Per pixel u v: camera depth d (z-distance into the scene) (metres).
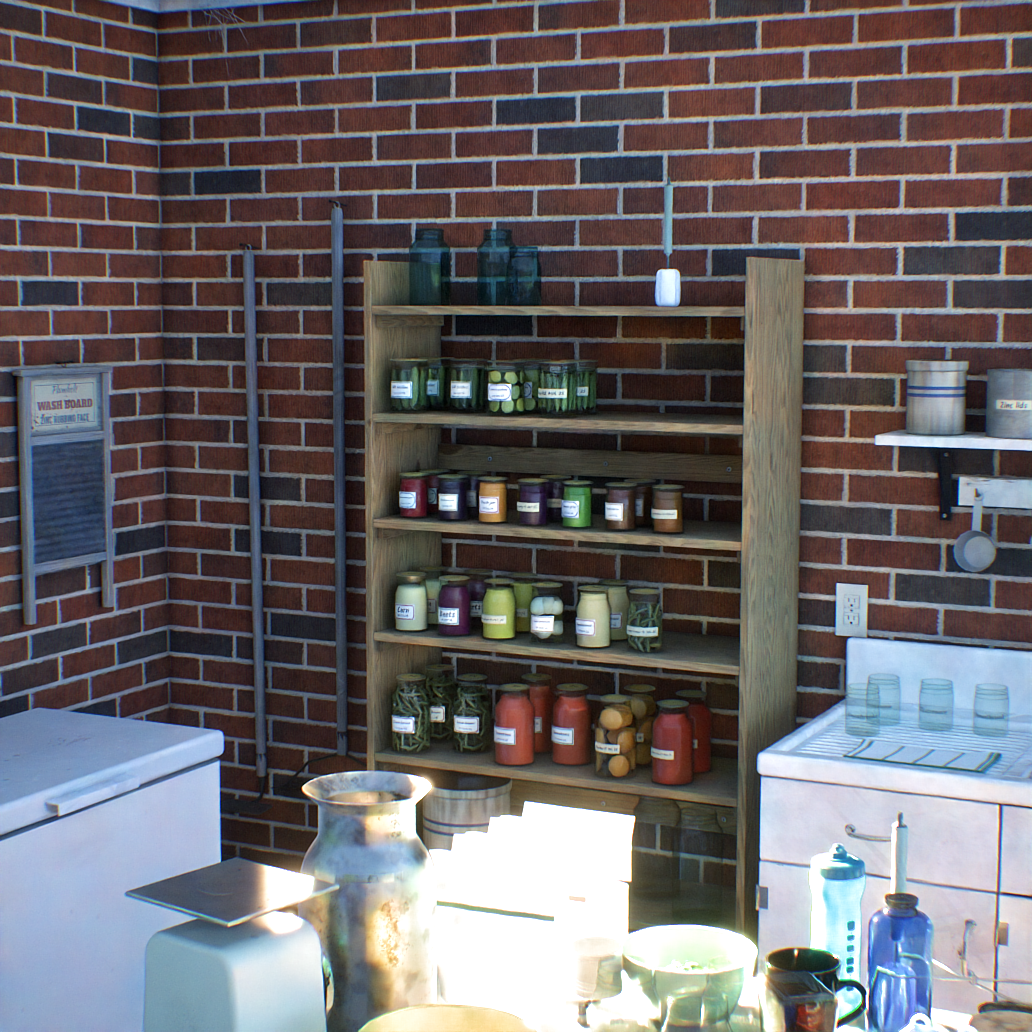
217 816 4.078
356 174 4.589
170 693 5.003
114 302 4.713
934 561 4.042
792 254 4.115
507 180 4.408
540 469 4.416
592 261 4.331
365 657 4.715
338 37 4.572
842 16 4.014
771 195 4.123
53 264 4.503
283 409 4.751
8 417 4.391
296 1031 2.103
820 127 4.059
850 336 4.075
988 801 3.424
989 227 3.919
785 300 3.995
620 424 3.980
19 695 4.479
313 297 4.678
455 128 4.458
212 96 4.755
